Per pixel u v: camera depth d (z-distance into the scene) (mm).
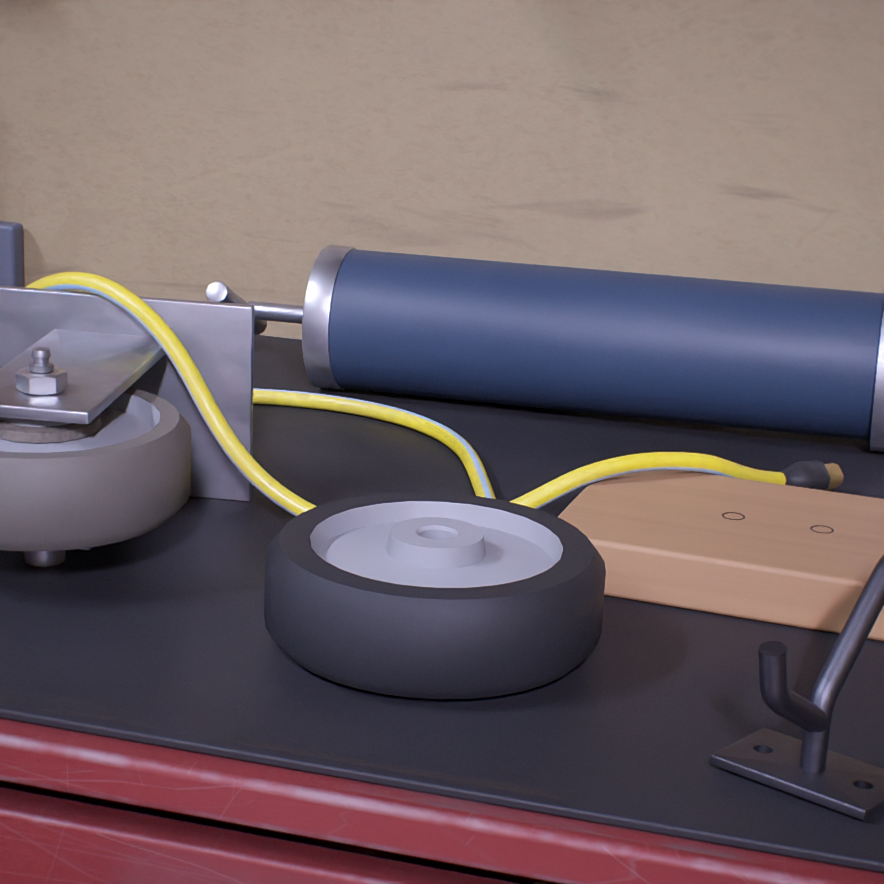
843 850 490
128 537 624
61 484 603
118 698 557
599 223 935
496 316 825
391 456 786
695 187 918
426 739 540
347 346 842
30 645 590
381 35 941
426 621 548
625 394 821
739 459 803
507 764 528
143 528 626
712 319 806
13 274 1015
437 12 930
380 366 843
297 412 840
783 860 490
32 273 1027
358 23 942
